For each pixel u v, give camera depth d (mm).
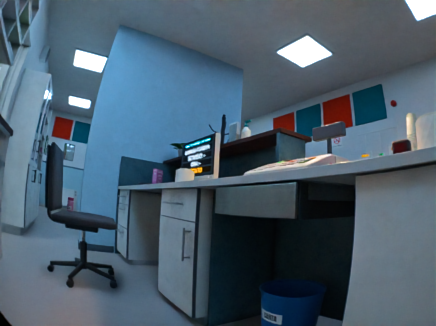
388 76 3459
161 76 3079
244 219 1245
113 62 2713
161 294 1401
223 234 1158
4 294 647
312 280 1081
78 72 3974
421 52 2768
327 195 771
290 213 684
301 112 4867
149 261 2133
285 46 3196
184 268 1133
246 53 3485
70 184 5902
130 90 2806
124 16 2664
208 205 1180
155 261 2168
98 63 3680
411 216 428
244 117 6044
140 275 1747
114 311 986
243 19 2773
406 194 451
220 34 3082
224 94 3627
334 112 4234
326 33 2857
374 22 2470
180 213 1260
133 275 1710
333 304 944
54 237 2313
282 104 5163
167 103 3075
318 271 1071
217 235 1139
